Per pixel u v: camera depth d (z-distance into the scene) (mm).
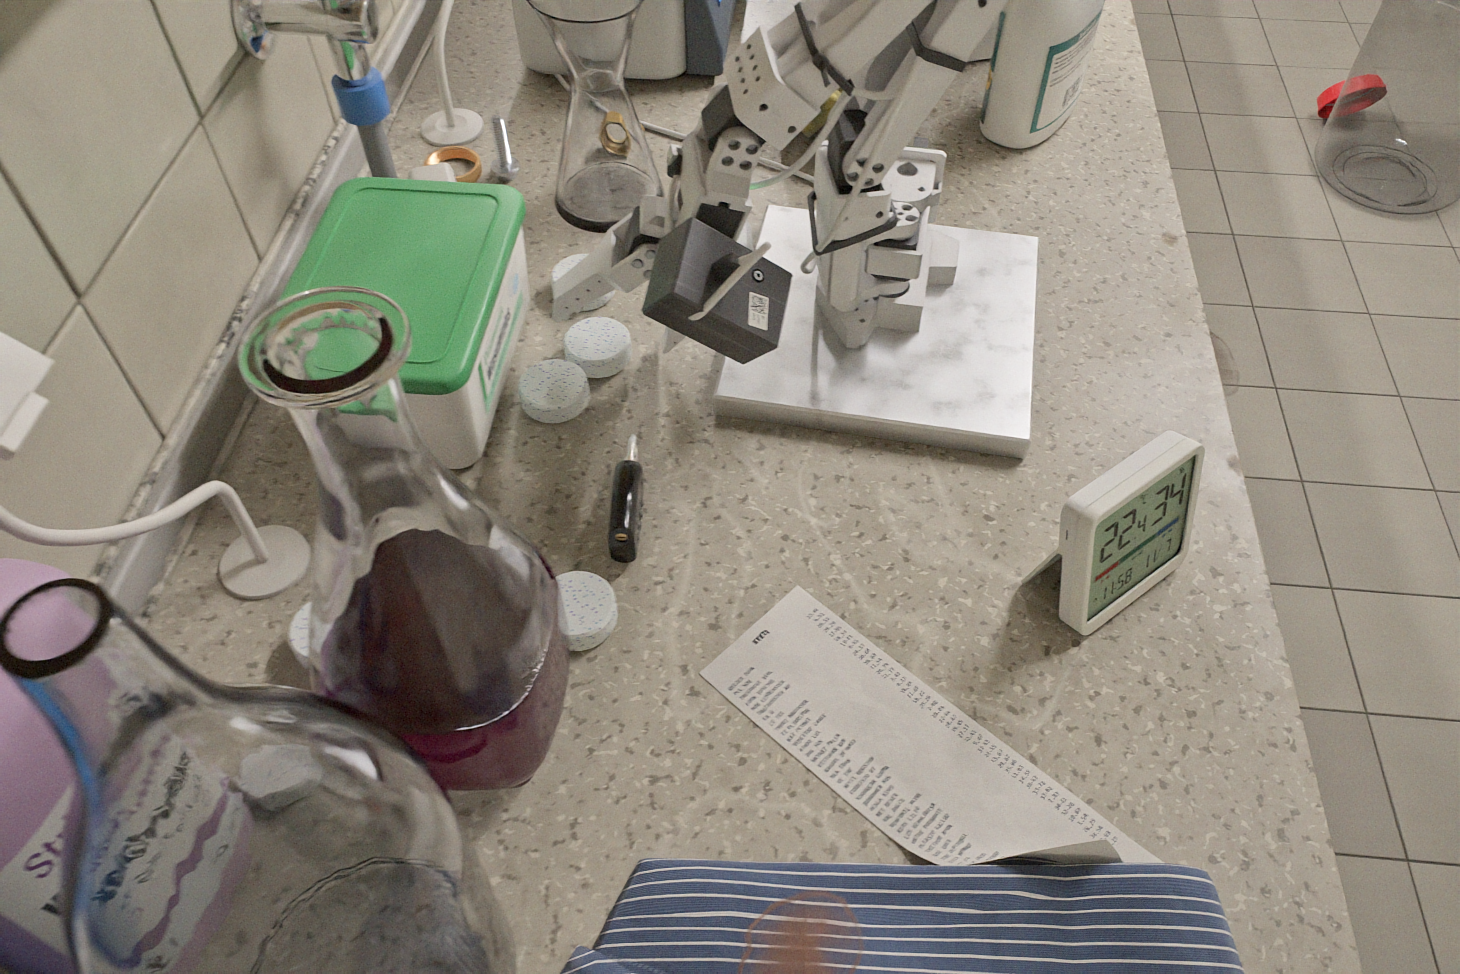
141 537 595
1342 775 1473
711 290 558
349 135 819
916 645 586
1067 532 549
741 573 614
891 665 578
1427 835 1422
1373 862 1401
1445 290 2057
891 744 550
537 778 541
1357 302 2038
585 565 618
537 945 493
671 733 555
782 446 671
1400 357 1950
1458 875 1391
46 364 394
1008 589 607
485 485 653
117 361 589
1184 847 518
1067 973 462
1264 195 2233
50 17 517
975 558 620
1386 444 1827
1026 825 524
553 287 741
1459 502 1753
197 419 646
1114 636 588
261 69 711
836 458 665
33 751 365
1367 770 1477
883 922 482
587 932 496
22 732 359
